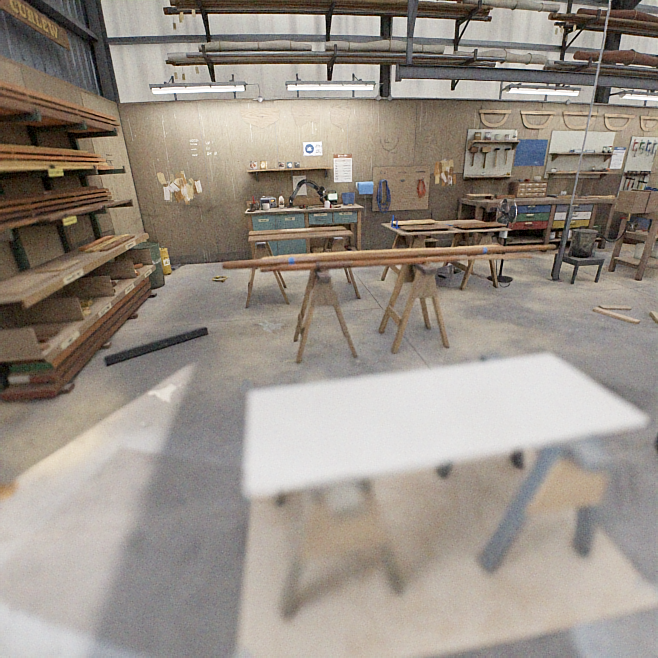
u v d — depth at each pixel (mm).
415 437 1115
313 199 5852
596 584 1256
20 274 2671
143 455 1956
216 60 4688
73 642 1136
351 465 1018
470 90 5740
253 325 3570
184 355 3028
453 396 1306
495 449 1056
